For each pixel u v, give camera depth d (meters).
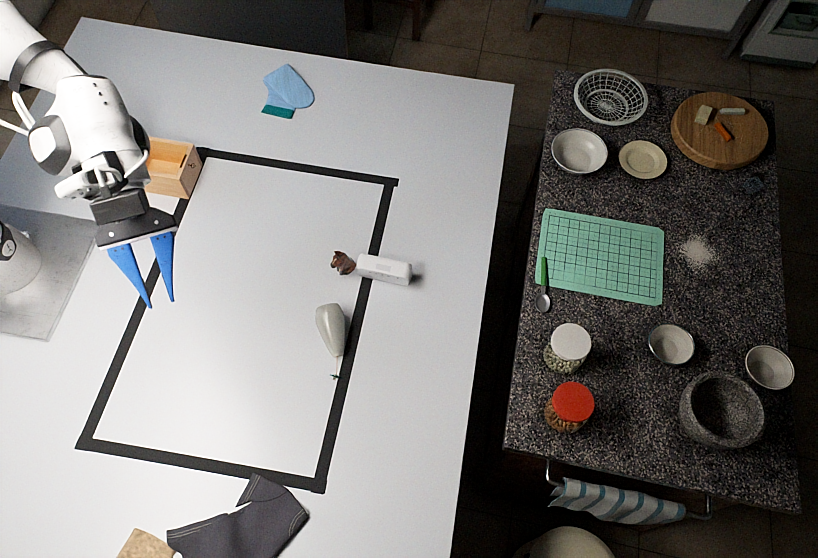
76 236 1.609
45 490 1.357
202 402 1.442
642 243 1.613
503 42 3.043
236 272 1.589
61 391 1.450
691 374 1.466
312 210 1.673
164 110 1.812
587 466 1.381
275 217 1.662
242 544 1.302
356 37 3.043
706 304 1.544
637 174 1.695
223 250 1.616
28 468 1.376
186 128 1.785
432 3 3.128
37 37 1.103
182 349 1.497
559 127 1.778
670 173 1.714
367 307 1.552
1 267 1.477
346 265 1.557
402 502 1.354
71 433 1.409
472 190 1.709
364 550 1.312
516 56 3.005
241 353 1.495
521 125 2.824
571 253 1.597
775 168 1.725
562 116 1.796
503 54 3.009
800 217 2.630
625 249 1.605
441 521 1.338
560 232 1.624
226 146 1.761
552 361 1.457
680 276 1.577
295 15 2.281
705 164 1.715
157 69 1.878
